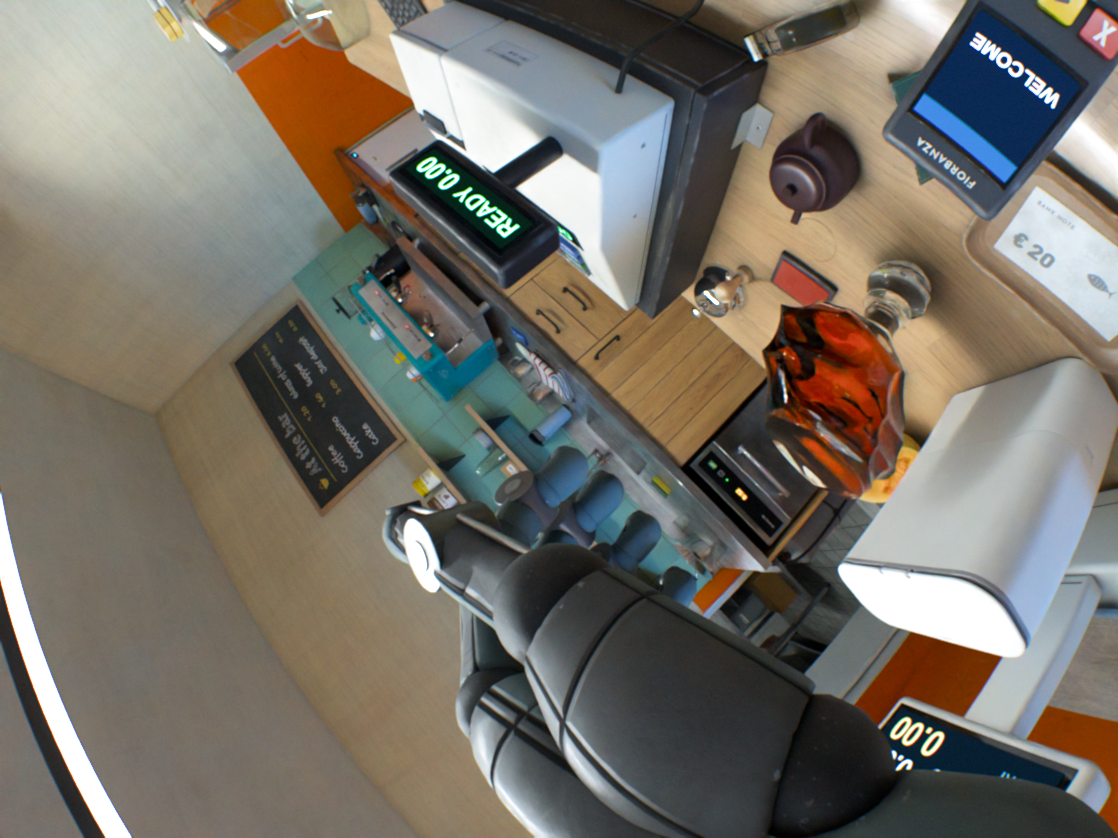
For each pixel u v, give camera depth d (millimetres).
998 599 223
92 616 1297
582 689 64
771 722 50
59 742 484
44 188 1311
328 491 2448
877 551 357
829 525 1961
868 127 318
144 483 2181
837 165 341
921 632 331
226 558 2399
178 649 1614
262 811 1313
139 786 967
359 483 2471
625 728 57
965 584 240
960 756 247
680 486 1758
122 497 1927
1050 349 291
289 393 2647
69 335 1864
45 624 1065
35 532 1258
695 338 1919
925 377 455
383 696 2128
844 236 429
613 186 401
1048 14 102
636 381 1884
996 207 168
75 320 1847
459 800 1942
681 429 1825
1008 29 119
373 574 2321
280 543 2404
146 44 1255
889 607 358
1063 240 225
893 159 320
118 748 1007
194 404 2722
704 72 341
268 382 2684
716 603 2139
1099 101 145
